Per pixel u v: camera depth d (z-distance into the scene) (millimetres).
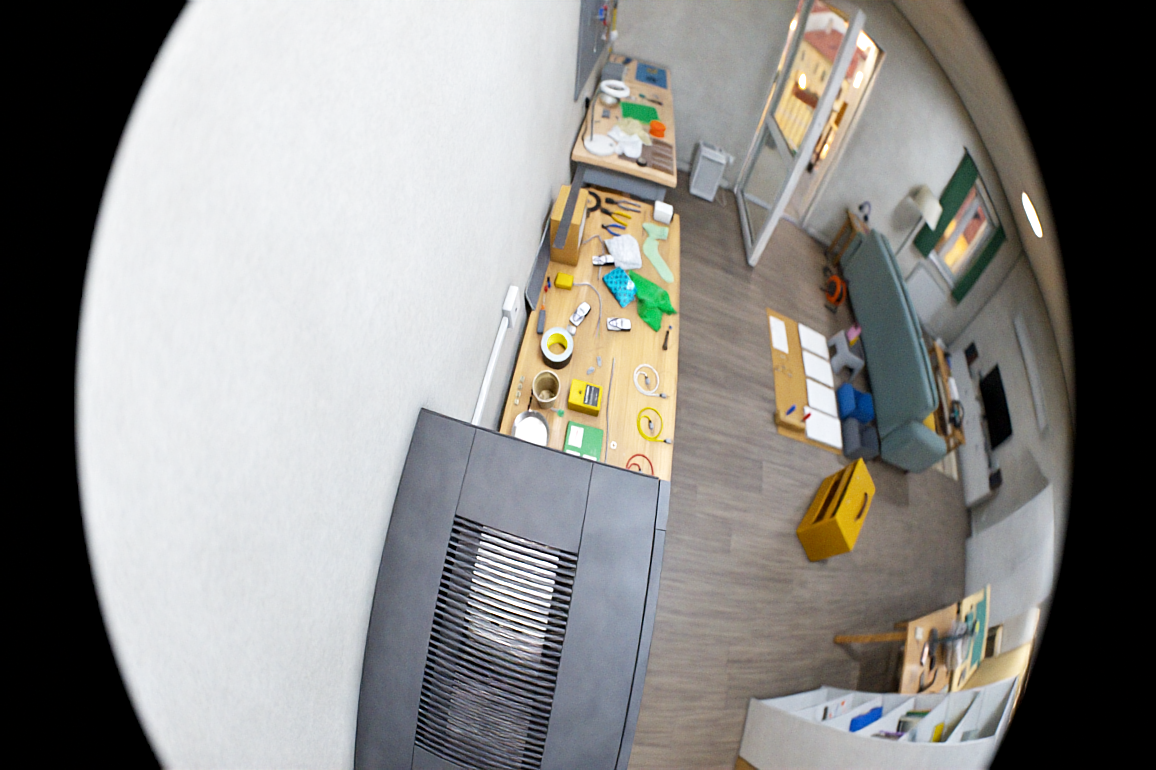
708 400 2092
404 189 362
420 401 548
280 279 197
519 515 502
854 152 1974
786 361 2271
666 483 538
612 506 518
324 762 236
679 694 1464
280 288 199
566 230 1166
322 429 296
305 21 104
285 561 234
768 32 1574
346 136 226
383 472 449
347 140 230
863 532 1817
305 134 171
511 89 603
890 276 1853
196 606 95
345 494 352
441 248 513
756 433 2037
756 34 1643
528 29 567
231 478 160
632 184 1605
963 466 2089
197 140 56
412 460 516
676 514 1823
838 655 1493
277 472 224
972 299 1887
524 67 630
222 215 110
